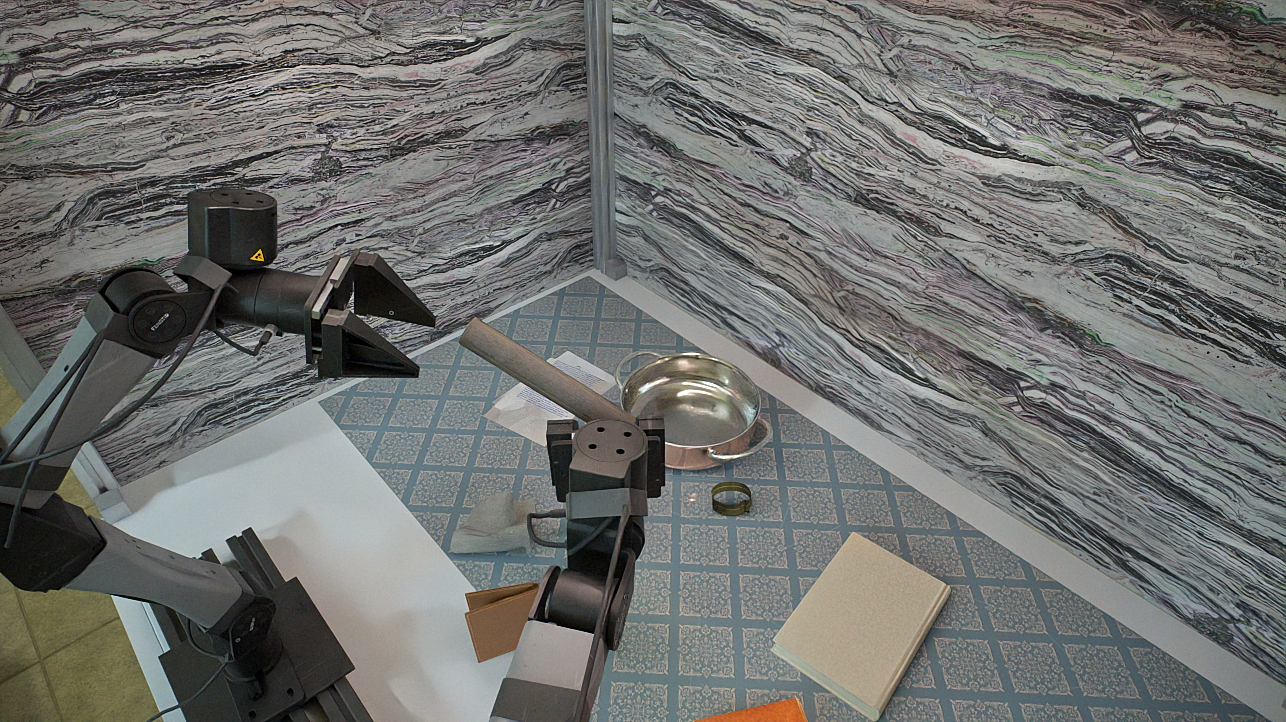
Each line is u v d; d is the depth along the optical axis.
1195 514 1.027
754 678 1.038
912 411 1.325
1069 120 0.933
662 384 1.487
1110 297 0.988
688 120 1.430
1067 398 1.094
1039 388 1.121
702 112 1.394
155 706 1.763
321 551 1.194
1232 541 1.005
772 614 1.114
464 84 1.363
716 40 1.296
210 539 1.210
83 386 0.661
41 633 1.903
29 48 0.937
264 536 1.216
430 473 1.321
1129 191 0.917
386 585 1.148
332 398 1.468
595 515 0.570
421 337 1.579
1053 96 0.935
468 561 1.181
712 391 1.483
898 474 1.330
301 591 1.085
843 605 1.093
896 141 1.122
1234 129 0.814
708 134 1.407
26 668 1.834
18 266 1.040
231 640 0.906
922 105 1.068
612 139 1.619
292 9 1.115
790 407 1.459
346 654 1.012
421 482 1.305
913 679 1.039
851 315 1.335
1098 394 1.057
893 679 1.009
